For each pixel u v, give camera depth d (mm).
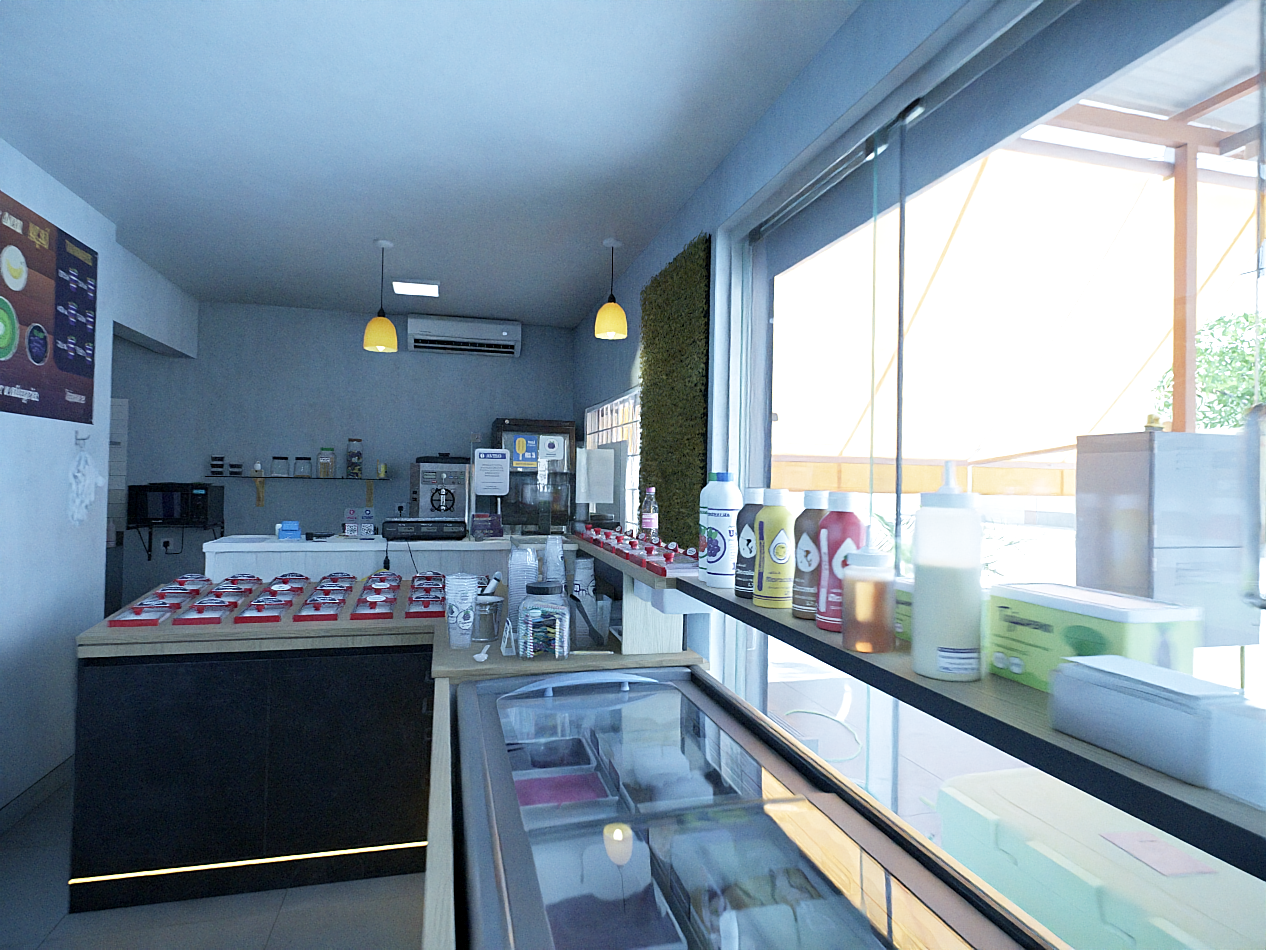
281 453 5447
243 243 3965
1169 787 608
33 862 2646
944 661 920
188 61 2207
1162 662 793
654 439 3509
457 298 5110
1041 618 888
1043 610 886
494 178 3033
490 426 5850
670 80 2261
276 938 2242
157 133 2685
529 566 2557
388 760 2602
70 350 3279
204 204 3394
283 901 2437
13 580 2892
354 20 1992
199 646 2448
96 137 2727
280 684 2513
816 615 1241
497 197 3239
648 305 3720
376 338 3804
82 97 2434
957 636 916
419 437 5707
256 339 5411
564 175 2989
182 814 2431
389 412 5650
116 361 5174
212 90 2373
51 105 2492
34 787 3062
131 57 2192
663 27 1996
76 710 2355
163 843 2415
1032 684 899
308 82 2313
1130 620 781
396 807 2607
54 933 2246
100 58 2200
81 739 2358
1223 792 600
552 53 2129
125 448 5180
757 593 1440
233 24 2020
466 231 3700
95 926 2284
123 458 5177
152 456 5226
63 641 3286
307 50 2138
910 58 1695
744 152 2608
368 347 3916
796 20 1955
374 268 4401
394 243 3915
